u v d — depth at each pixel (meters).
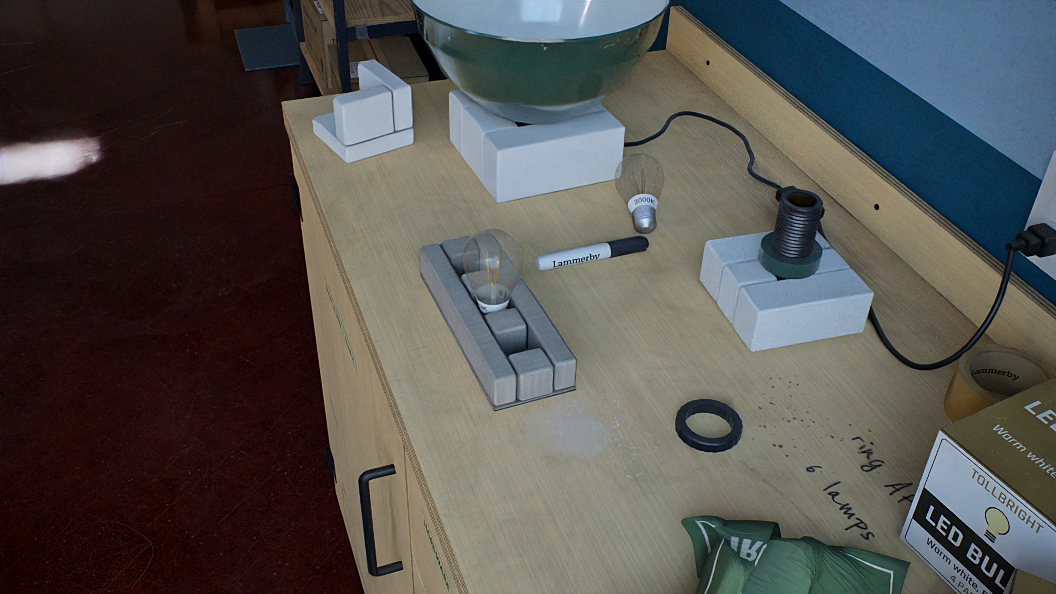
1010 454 0.745
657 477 0.888
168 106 3.339
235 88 3.454
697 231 1.198
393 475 1.096
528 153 1.206
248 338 2.416
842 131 1.253
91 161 3.048
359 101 1.261
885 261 1.158
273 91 3.443
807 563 0.759
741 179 1.295
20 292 2.535
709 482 0.885
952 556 0.789
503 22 1.323
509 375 0.931
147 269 2.624
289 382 2.298
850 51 1.209
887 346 1.031
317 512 2.001
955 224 1.097
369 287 1.096
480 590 0.790
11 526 1.956
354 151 1.294
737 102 1.433
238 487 2.048
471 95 1.179
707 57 1.488
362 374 1.182
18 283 2.564
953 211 1.096
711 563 0.760
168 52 3.668
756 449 0.918
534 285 1.106
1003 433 0.762
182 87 3.450
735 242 1.084
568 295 1.093
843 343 1.040
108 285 2.566
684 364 1.008
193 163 3.053
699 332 1.048
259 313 2.492
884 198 1.168
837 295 1.014
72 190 2.917
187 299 2.529
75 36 3.759
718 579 0.736
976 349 0.962
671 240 1.181
